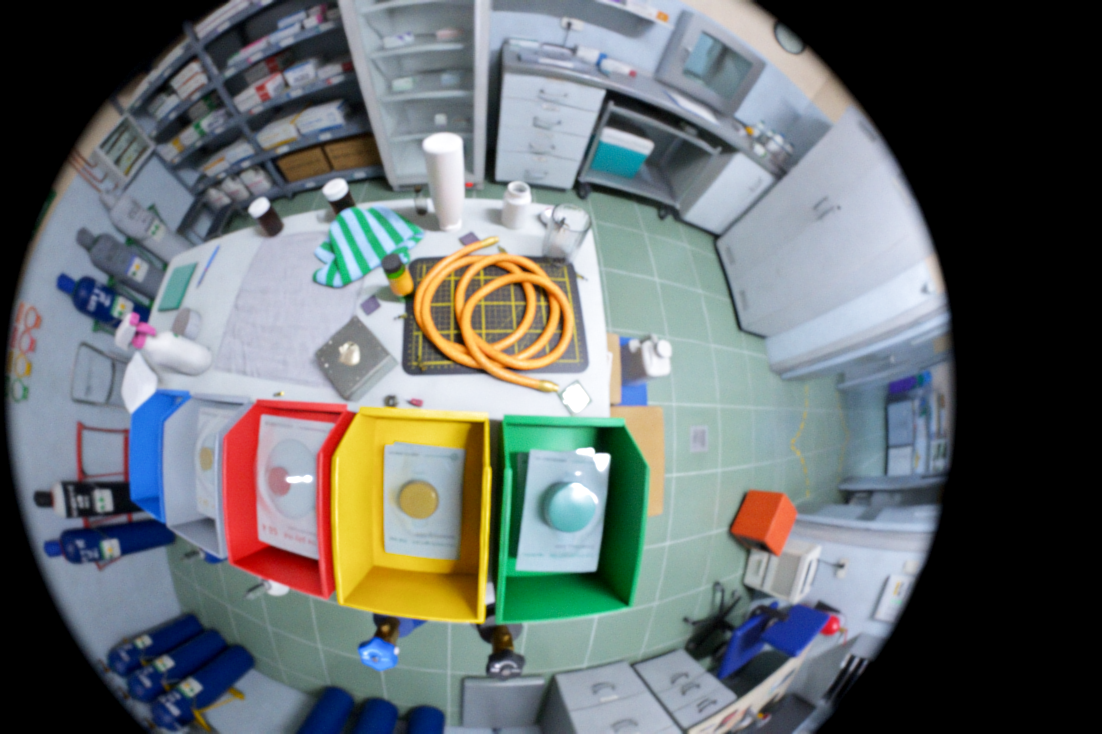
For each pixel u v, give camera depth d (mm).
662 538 1212
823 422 1346
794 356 1152
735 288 1396
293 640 1042
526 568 311
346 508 293
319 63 648
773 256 988
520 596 304
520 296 443
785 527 876
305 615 1089
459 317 420
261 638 1017
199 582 1048
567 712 735
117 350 795
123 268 631
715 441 1307
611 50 681
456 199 380
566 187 1469
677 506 1243
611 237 1518
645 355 991
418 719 859
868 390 1460
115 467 747
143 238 731
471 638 1109
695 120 697
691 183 1174
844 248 432
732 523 1217
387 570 353
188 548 1092
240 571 1107
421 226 469
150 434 320
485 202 482
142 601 594
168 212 950
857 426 1351
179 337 322
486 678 1054
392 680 1029
